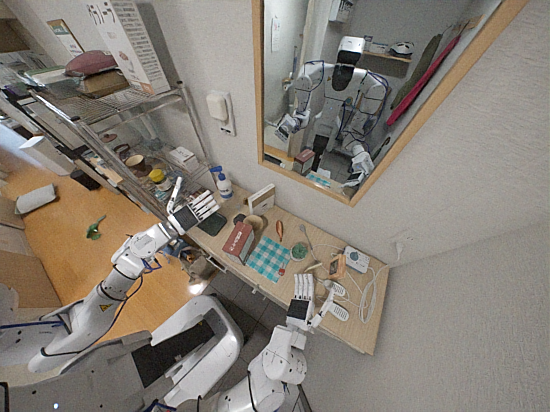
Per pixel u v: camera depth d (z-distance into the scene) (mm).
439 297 352
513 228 268
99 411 230
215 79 410
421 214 369
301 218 723
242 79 370
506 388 185
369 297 517
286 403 915
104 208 1792
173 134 803
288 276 557
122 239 1563
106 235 1579
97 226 1638
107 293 365
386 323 471
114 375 319
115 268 381
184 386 711
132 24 306
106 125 750
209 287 1347
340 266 485
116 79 430
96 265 1383
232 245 473
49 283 1229
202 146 656
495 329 228
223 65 366
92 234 1576
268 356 332
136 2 346
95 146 750
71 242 1504
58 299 1169
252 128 481
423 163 289
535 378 168
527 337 192
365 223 513
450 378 248
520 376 179
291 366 306
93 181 1918
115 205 1827
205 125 595
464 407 211
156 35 393
